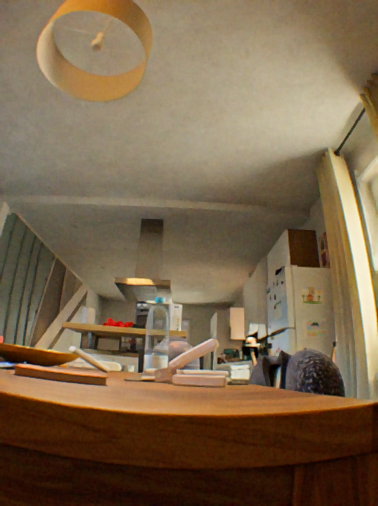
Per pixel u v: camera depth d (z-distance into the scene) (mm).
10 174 2894
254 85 1910
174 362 600
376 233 2161
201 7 1398
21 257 3861
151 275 3515
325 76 1771
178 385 581
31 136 2379
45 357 750
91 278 6430
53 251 4944
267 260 3904
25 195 3296
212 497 190
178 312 2530
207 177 2957
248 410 234
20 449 192
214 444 202
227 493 192
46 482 184
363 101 1816
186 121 2266
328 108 2032
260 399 322
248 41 1593
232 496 191
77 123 2269
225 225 3906
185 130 2360
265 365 888
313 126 2224
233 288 6728
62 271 5471
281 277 2470
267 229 3966
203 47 1652
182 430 206
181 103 2095
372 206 2257
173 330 2456
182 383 578
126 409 214
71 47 1615
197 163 2757
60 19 1417
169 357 1165
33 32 1470
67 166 2804
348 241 2126
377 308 2003
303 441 205
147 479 193
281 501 189
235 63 1753
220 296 7455
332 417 213
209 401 304
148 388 452
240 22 1476
